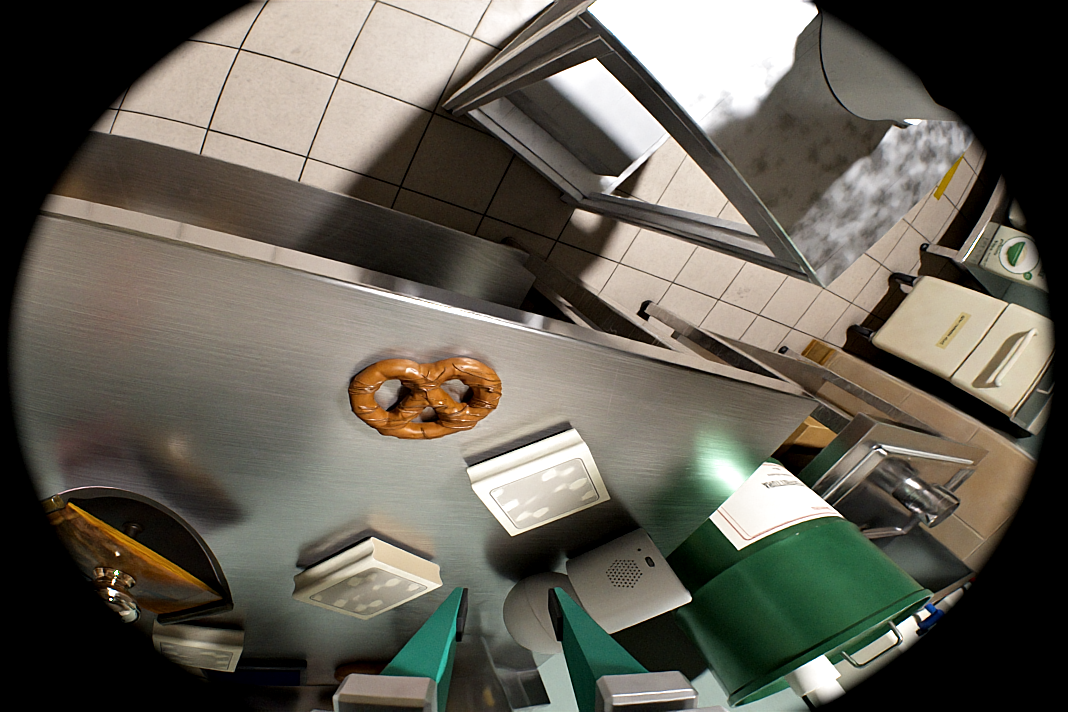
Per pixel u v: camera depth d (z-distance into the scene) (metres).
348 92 0.817
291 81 0.776
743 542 0.496
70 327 0.174
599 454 0.323
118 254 0.165
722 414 0.337
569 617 0.141
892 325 1.476
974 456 0.956
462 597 0.167
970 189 1.436
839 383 1.378
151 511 0.237
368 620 0.377
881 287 1.586
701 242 0.620
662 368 0.290
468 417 0.251
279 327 0.205
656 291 1.307
